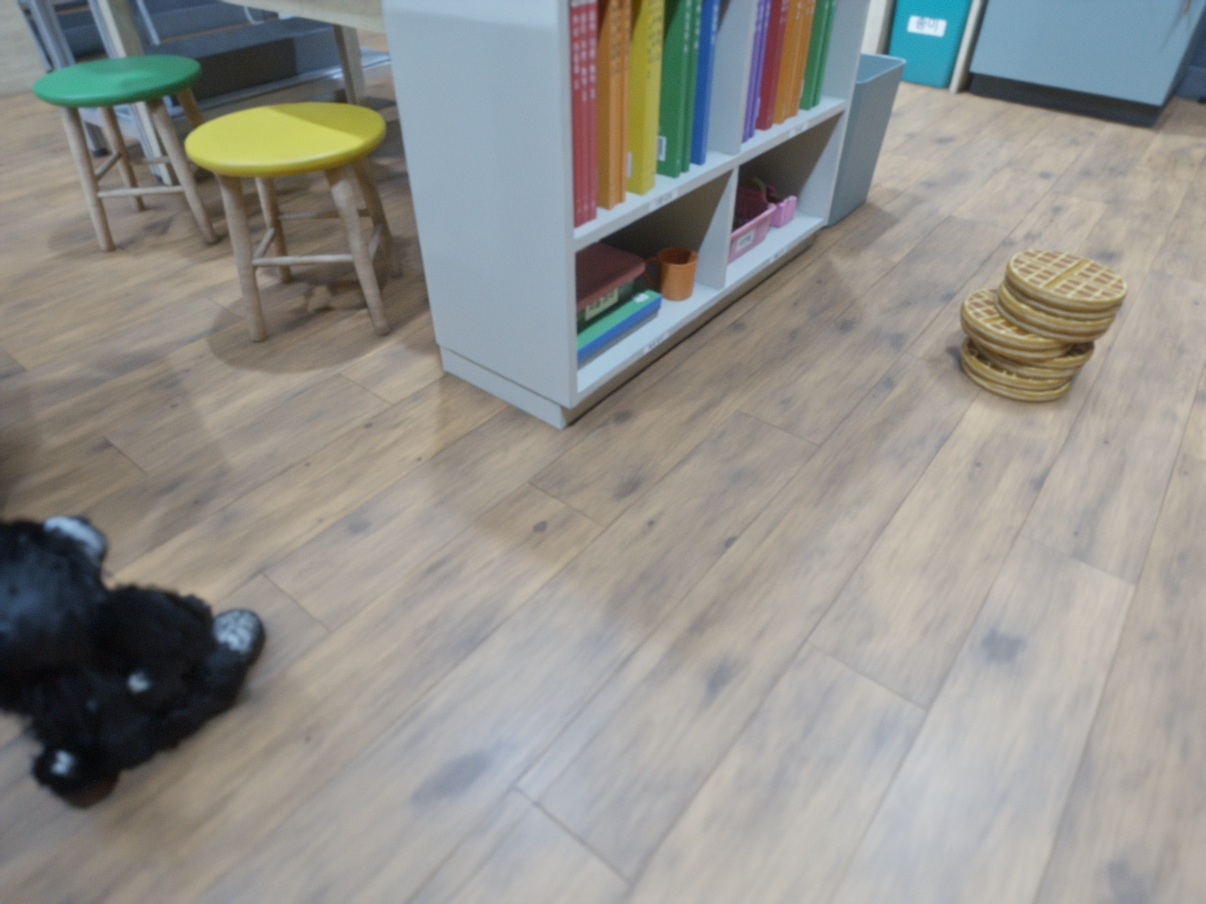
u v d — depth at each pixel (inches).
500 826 27.68
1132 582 36.59
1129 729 30.62
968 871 26.47
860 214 70.46
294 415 46.57
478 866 26.60
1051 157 83.18
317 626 34.49
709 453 43.95
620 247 56.95
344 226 48.99
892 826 27.69
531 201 36.97
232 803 28.23
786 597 35.89
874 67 66.87
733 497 41.13
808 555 37.93
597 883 26.20
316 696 31.74
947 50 100.92
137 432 45.25
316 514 40.01
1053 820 27.82
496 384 47.41
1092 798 28.44
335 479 42.11
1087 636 34.16
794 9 47.25
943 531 39.22
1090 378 50.03
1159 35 85.16
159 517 39.77
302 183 76.00
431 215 42.52
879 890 26.01
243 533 38.92
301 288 59.06
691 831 27.57
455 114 37.15
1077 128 91.38
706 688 32.14
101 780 28.83
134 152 83.42
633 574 36.95
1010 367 47.63
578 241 37.94
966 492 41.49
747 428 45.75
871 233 67.25
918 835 27.44
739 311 56.49
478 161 37.85
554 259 38.08
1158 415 46.95
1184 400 48.19
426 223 43.19
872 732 30.58
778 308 56.87
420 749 29.97
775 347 52.70
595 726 30.77
